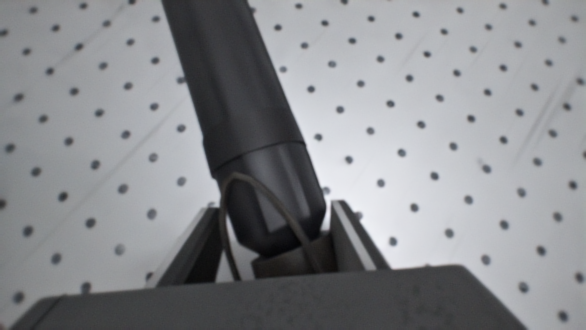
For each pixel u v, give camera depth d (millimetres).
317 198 111
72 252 140
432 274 52
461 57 178
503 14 189
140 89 166
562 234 149
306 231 106
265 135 105
